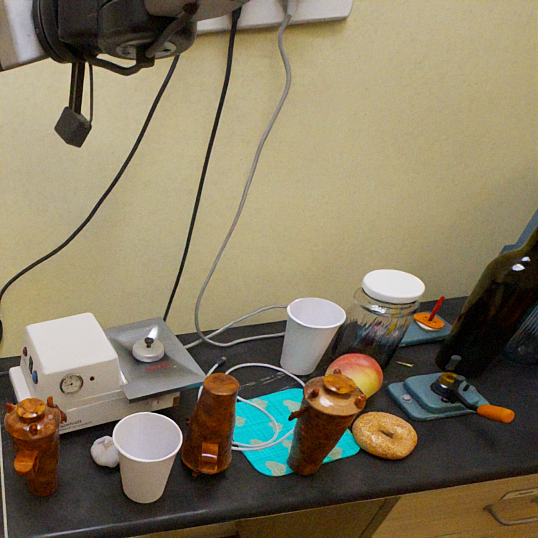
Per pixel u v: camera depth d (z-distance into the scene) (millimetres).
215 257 857
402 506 806
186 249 807
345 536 945
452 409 766
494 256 939
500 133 771
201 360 907
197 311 866
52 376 693
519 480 799
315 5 614
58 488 722
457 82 709
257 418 793
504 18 660
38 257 810
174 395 788
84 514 688
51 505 702
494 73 707
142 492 672
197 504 689
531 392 802
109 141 700
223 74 661
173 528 683
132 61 636
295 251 870
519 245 918
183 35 364
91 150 705
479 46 680
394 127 742
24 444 616
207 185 765
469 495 812
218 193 776
